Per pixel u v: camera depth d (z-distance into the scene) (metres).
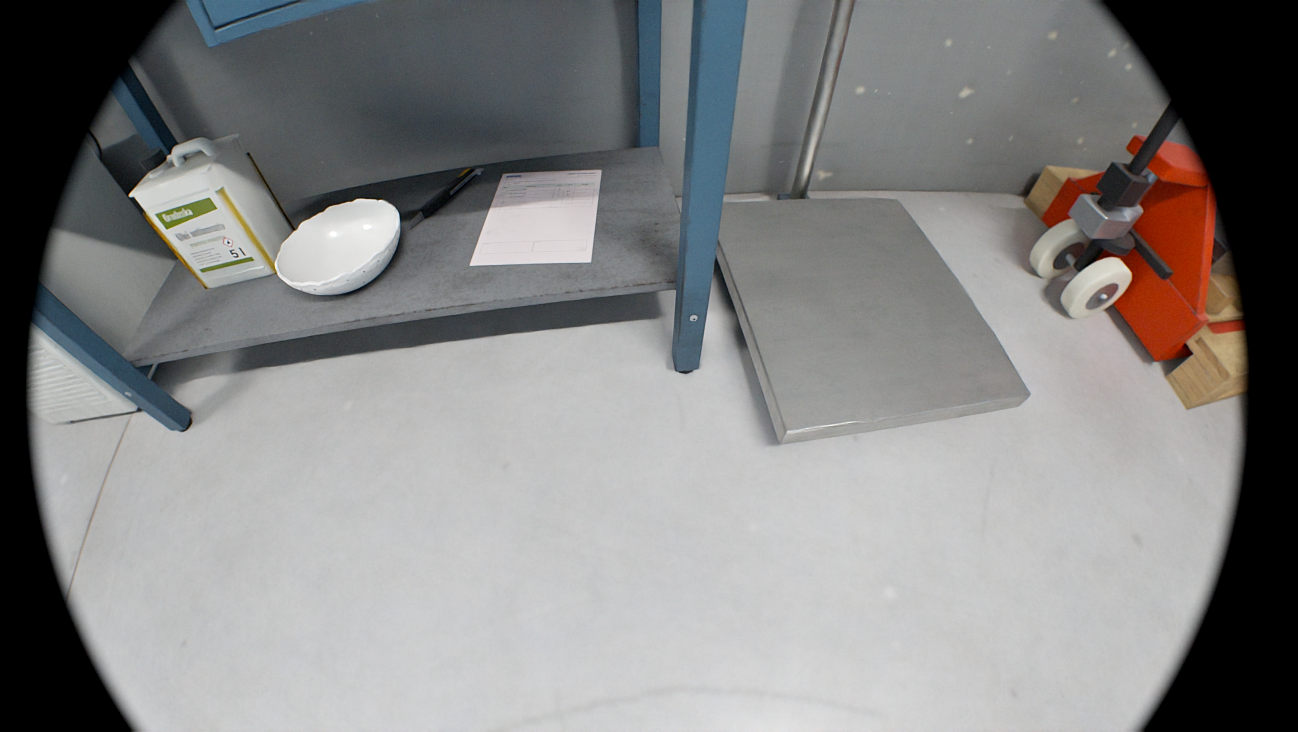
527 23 0.813
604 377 0.900
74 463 0.789
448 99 0.917
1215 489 0.713
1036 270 1.044
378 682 0.602
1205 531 0.666
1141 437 0.795
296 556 0.704
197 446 0.820
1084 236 0.931
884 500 0.752
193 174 0.600
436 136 0.983
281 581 0.679
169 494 0.758
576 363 0.920
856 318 0.850
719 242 0.971
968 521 0.723
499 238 0.829
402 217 0.882
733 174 1.176
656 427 0.839
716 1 0.383
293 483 0.779
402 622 0.654
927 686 0.586
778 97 1.005
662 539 0.728
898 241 0.980
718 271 1.059
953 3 0.811
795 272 0.918
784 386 0.767
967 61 0.927
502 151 1.044
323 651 0.622
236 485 0.774
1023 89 0.982
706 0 0.382
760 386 0.884
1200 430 0.796
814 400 0.752
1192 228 0.723
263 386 0.903
